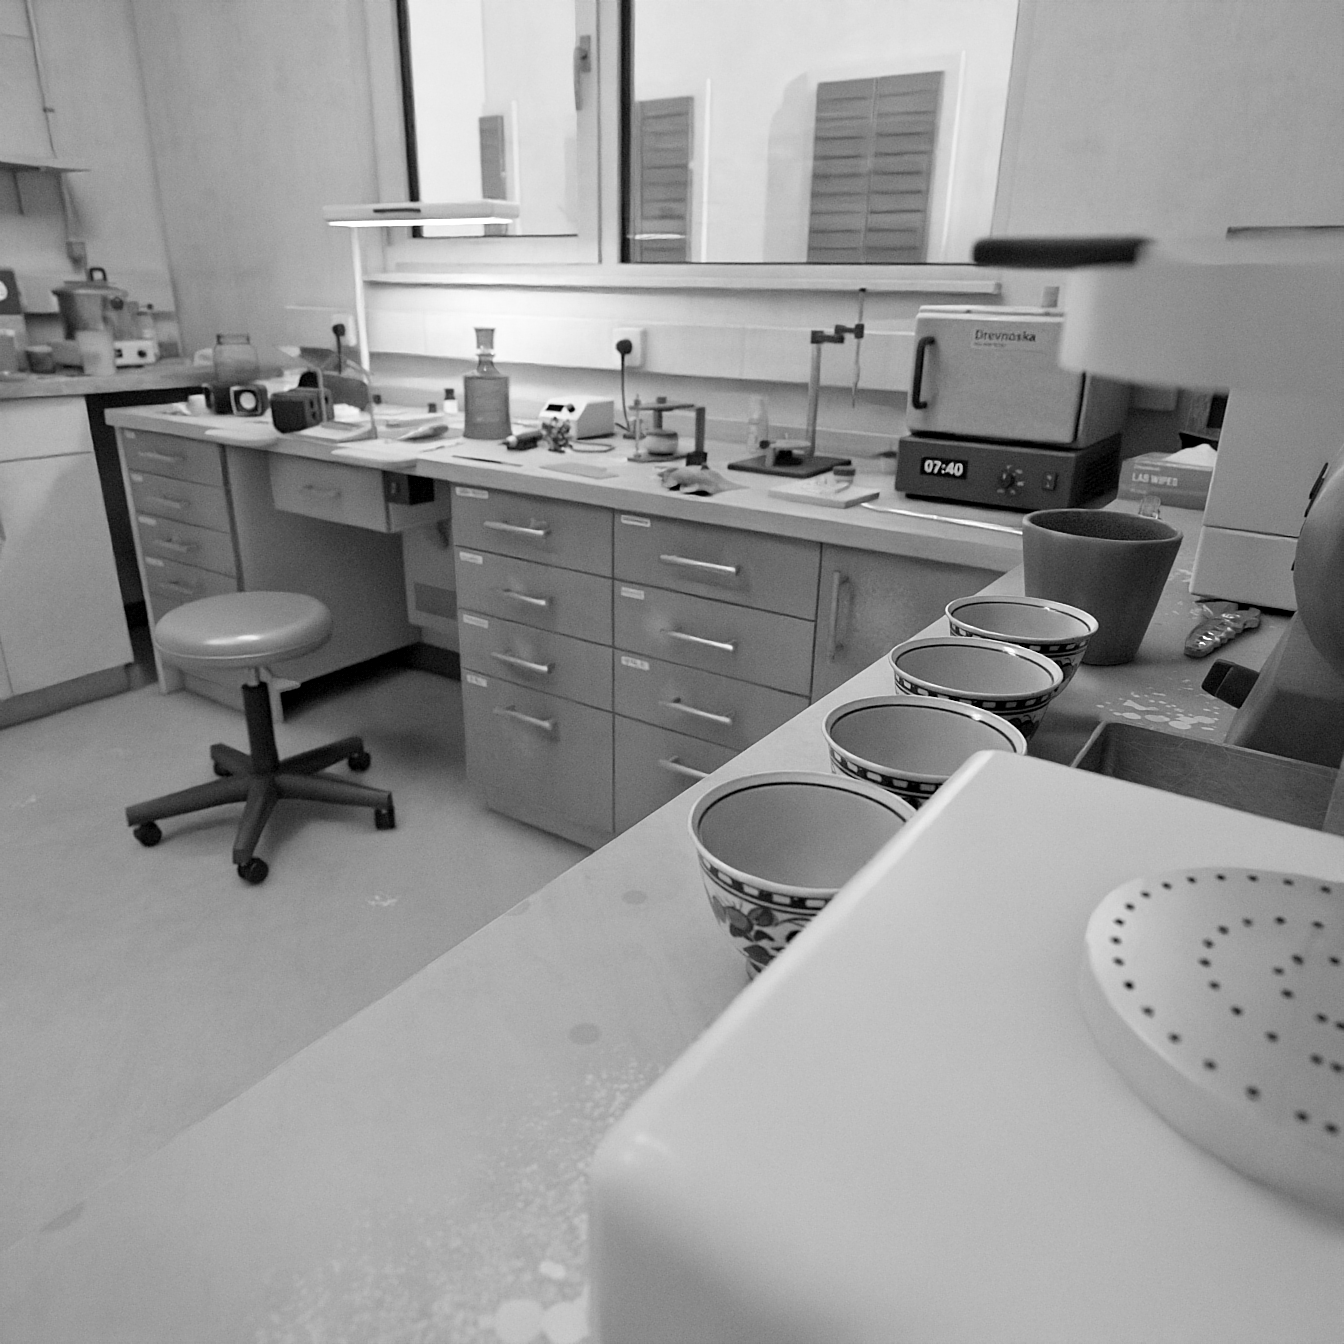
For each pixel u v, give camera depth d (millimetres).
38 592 2678
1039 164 1808
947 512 1624
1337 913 236
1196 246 151
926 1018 219
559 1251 281
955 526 1528
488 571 2051
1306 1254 166
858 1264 164
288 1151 312
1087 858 282
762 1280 166
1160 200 1720
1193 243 152
